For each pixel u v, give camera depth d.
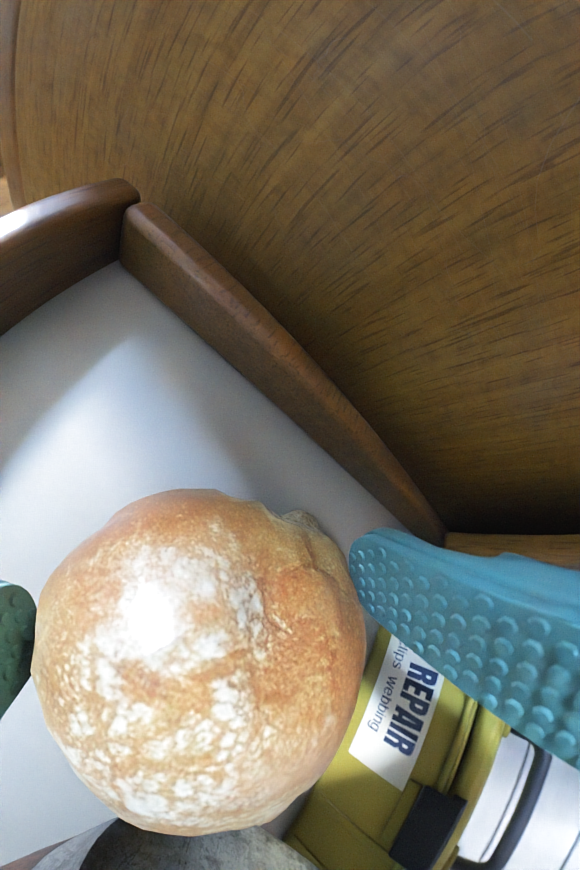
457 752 0.051
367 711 0.093
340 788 0.062
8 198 0.507
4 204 0.499
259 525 0.053
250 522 0.053
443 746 0.057
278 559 0.050
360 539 0.057
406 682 0.094
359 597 0.055
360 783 0.061
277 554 0.051
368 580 0.052
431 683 0.085
